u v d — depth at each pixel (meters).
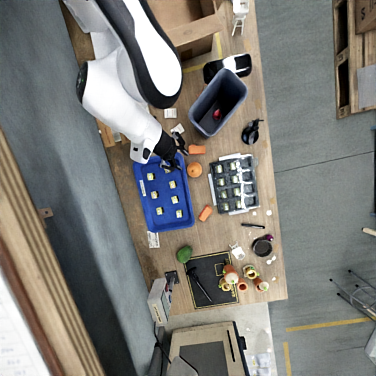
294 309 1.676
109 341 0.479
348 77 1.231
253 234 0.687
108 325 0.488
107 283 0.523
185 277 0.746
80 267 0.431
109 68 0.250
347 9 1.055
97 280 0.482
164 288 0.518
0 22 0.354
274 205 0.658
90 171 0.555
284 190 1.429
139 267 0.768
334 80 1.239
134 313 0.643
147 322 0.734
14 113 0.344
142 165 0.644
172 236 0.706
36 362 0.139
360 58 1.096
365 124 1.292
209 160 0.633
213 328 0.816
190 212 0.651
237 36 0.544
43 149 0.394
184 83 0.581
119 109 0.269
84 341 0.154
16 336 0.134
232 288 0.744
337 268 1.560
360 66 1.105
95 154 0.604
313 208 1.450
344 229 1.477
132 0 0.170
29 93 0.388
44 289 0.129
